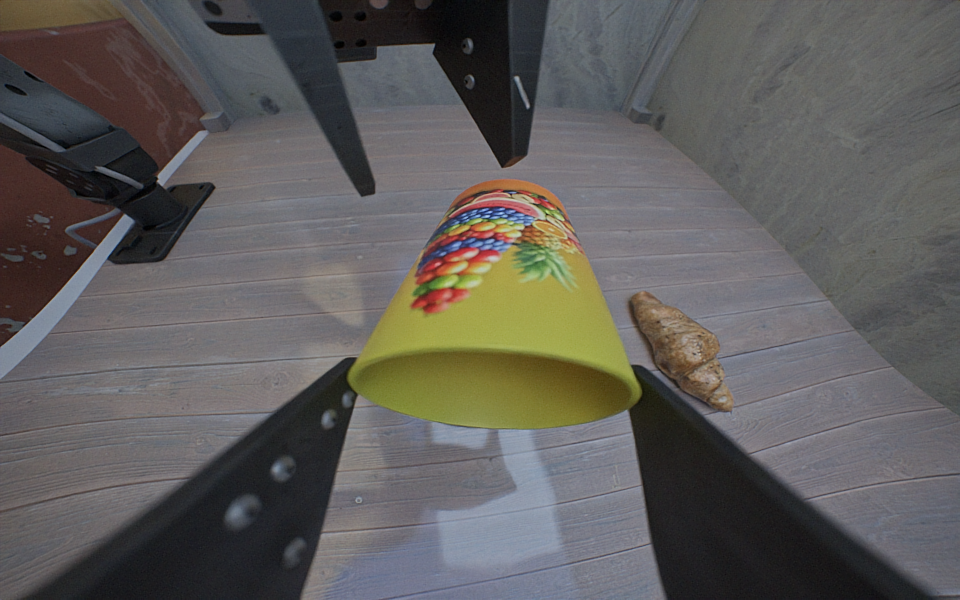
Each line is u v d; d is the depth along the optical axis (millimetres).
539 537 199
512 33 76
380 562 182
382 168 459
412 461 229
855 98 305
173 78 602
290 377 262
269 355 272
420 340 66
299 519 58
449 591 175
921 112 271
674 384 281
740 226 441
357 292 321
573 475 229
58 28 443
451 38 97
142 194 313
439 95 605
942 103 263
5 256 331
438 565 184
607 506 214
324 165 459
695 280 364
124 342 264
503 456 236
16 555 177
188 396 241
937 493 231
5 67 205
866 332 324
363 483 216
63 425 216
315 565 178
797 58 346
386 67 528
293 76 63
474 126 567
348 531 193
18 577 172
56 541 179
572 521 207
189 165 453
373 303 315
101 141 240
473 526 202
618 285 350
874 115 295
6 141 225
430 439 241
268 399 248
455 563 185
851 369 299
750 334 321
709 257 391
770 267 391
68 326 268
